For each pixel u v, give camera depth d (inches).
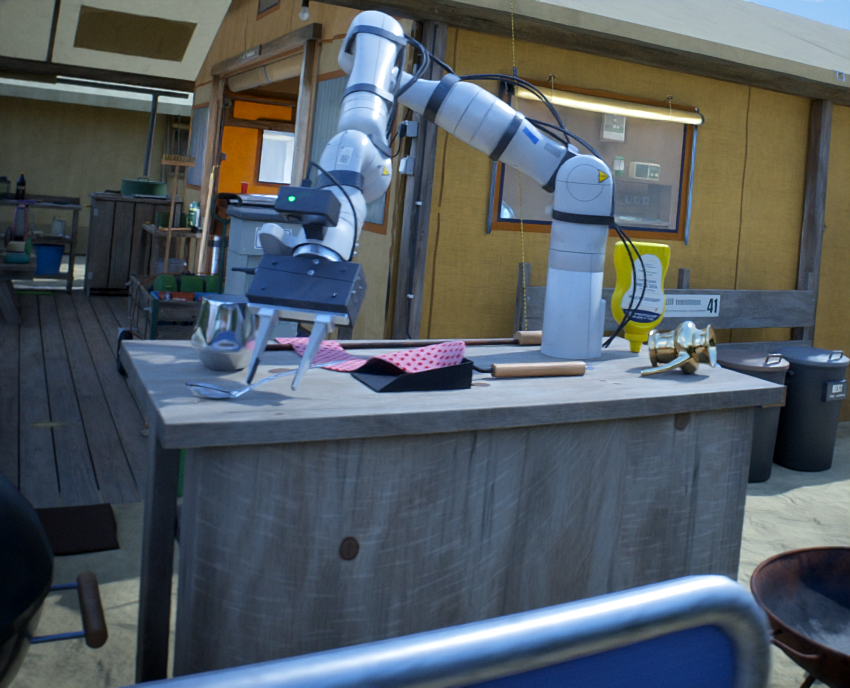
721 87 189.55
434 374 42.98
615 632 13.63
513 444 42.25
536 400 42.88
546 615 13.29
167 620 44.31
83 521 112.38
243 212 110.37
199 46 321.52
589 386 47.21
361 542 37.99
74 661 80.53
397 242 149.34
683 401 47.28
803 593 82.98
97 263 299.31
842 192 213.20
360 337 158.64
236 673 10.73
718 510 49.90
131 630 87.59
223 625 34.65
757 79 189.51
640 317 58.65
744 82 187.55
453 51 154.20
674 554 48.12
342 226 43.01
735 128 192.16
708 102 188.15
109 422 158.38
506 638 12.66
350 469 37.70
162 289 186.61
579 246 55.02
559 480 43.77
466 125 55.63
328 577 37.16
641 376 51.17
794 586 83.08
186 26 307.28
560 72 167.20
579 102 165.30
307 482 36.63
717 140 189.10
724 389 49.28
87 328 242.65
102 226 300.10
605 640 13.53
